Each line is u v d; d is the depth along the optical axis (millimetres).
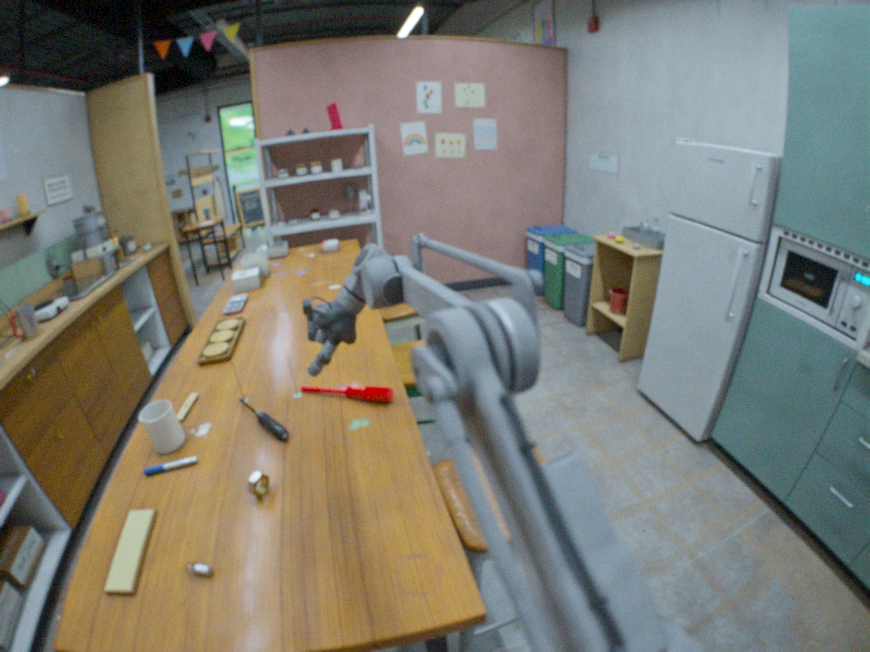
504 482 330
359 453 744
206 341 1147
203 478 664
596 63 2876
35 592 894
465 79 3125
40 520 1158
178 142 6726
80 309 1637
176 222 7195
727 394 1699
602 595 258
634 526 1521
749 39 1509
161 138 6549
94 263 2163
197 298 4245
